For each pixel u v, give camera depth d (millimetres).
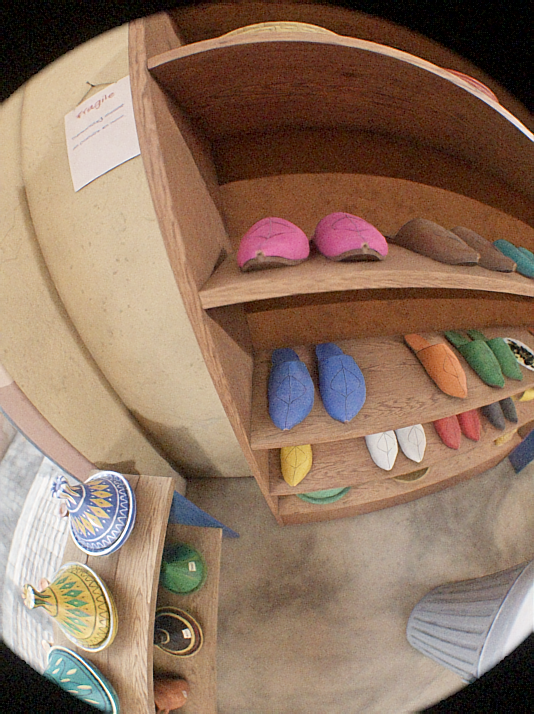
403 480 687
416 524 761
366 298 505
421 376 430
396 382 432
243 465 1081
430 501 824
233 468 1108
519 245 304
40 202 272
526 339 433
